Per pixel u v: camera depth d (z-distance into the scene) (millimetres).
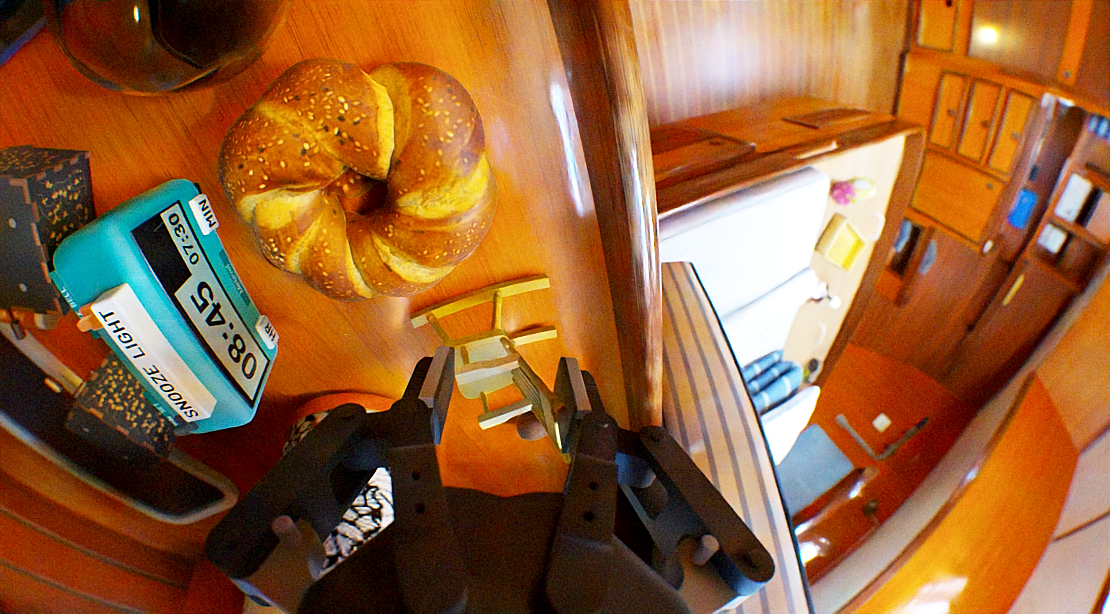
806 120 786
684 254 598
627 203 139
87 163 68
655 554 635
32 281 54
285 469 68
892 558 760
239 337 118
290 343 165
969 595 467
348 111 87
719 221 586
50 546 120
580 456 86
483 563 61
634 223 145
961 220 1045
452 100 100
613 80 103
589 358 251
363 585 51
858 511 1380
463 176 114
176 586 249
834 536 1352
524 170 152
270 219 101
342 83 83
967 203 978
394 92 95
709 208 601
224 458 198
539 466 336
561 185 163
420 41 104
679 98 948
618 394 296
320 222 114
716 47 855
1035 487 511
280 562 54
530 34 114
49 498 142
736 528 72
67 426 91
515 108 133
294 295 150
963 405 1421
